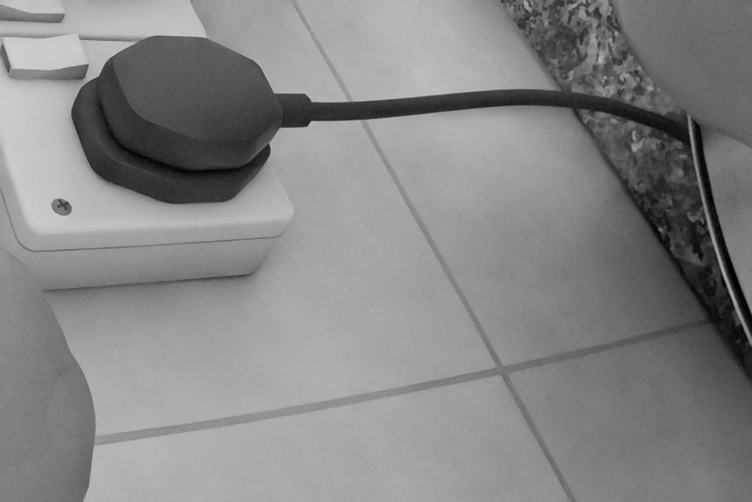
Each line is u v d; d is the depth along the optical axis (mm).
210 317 342
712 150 240
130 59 326
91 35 369
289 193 395
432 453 333
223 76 336
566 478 343
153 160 324
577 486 342
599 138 485
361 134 434
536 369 375
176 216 325
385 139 437
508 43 523
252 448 312
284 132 418
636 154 466
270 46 452
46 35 361
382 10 502
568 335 394
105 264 325
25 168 316
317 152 416
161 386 317
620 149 474
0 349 64
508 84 498
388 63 474
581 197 457
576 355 387
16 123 328
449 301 385
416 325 371
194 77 331
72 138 332
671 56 57
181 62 334
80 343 318
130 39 375
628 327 409
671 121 431
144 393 313
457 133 457
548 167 464
